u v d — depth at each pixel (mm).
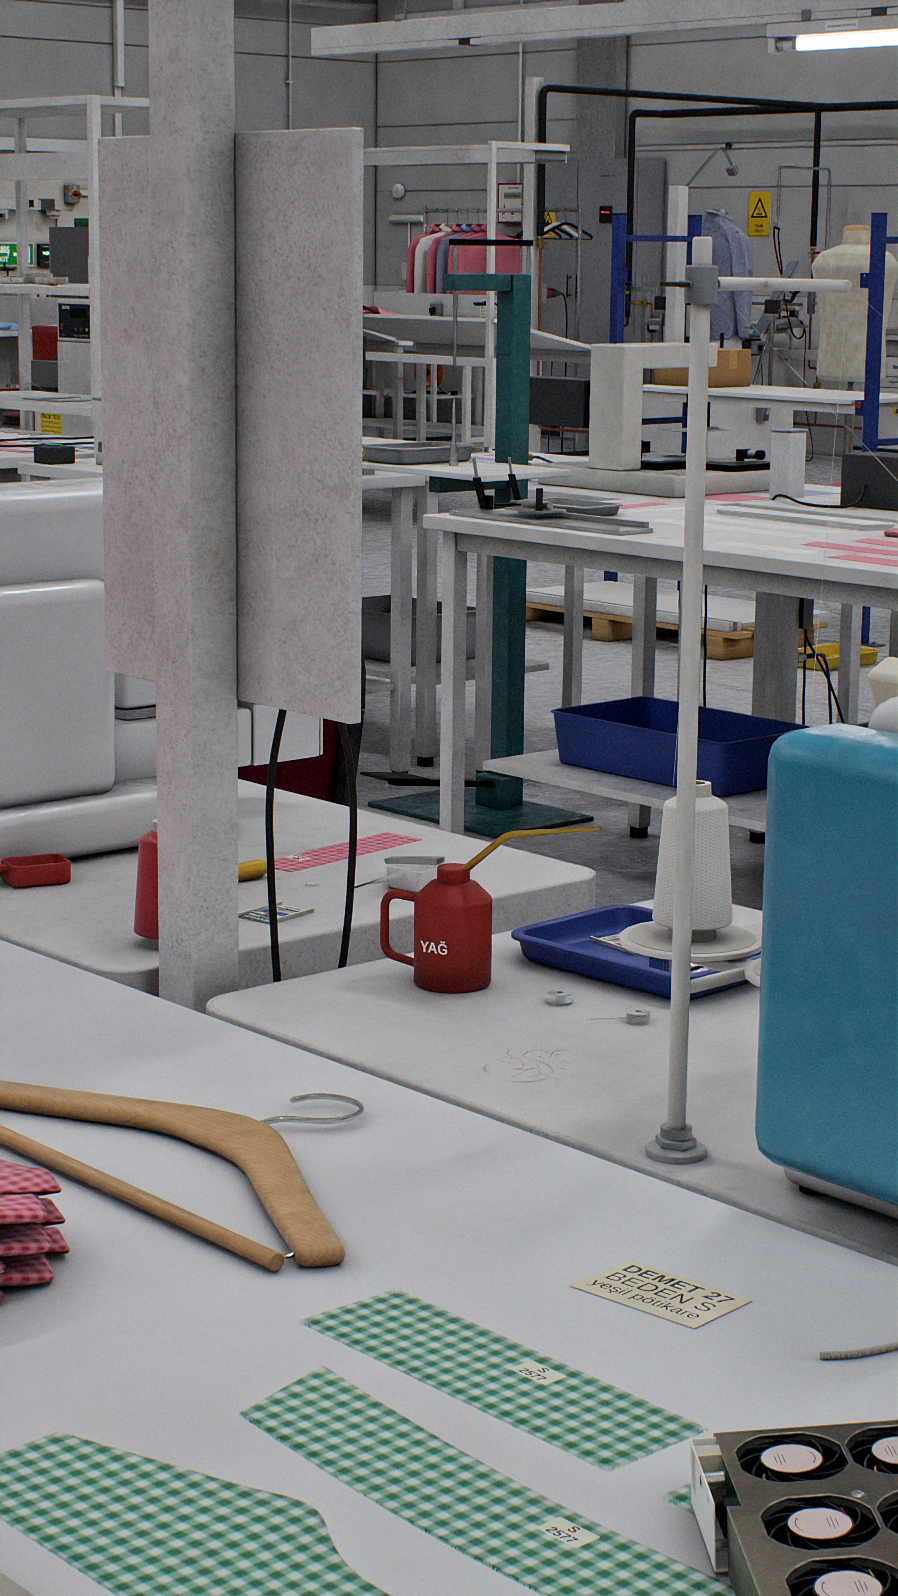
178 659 2174
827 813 1588
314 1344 1455
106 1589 1187
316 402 2078
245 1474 1300
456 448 6295
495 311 16321
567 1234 1622
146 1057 1965
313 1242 1566
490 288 6269
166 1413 1367
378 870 2648
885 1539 1160
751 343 17416
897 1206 1684
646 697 6101
